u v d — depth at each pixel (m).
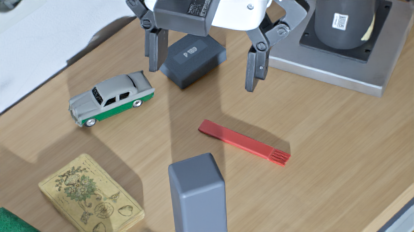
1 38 1.161
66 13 1.215
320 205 1.130
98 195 1.138
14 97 1.230
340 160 1.163
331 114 1.201
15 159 1.184
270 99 1.218
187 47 1.243
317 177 1.151
